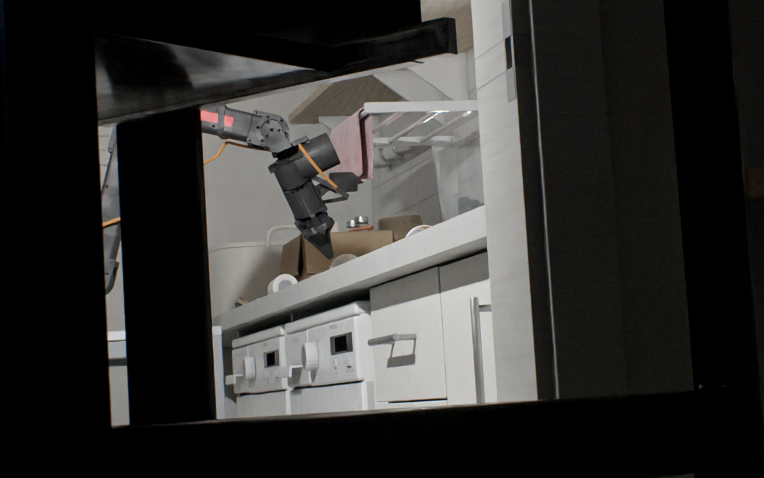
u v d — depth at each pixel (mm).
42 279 718
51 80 734
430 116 3843
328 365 2983
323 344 3016
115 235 3104
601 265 1638
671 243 1670
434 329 2412
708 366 1252
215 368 2934
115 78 1360
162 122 1595
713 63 1220
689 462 1138
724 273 1199
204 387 1550
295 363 3261
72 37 746
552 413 1016
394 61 1351
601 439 1055
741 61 1708
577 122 1648
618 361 1632
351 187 3159
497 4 1694
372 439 882
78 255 735
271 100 5111
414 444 909
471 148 4180
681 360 1660
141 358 1549
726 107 1228
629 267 1657
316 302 3096
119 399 4915
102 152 4977
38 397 710
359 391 2794
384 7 1375
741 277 1218
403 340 2503
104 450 735
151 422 1540
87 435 729
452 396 2338
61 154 734
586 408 1045
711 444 1164
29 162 720
